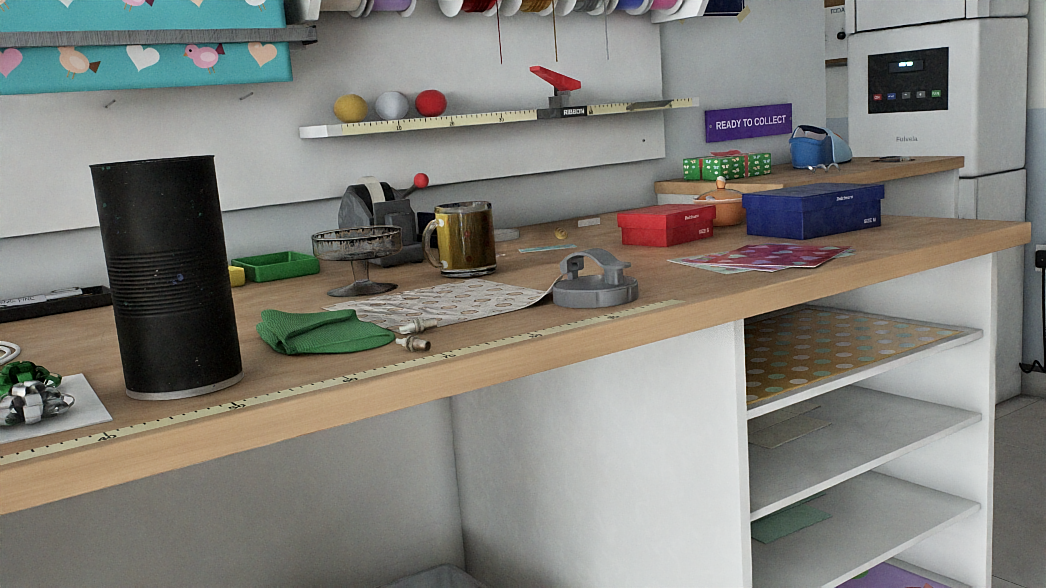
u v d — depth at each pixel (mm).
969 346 1508
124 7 1257
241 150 1520
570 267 1109
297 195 1582
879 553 1397
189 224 802
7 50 1185
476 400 1672
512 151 1817
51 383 898
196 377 819
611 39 1923
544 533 1566
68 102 1370
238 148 1517
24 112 1339
